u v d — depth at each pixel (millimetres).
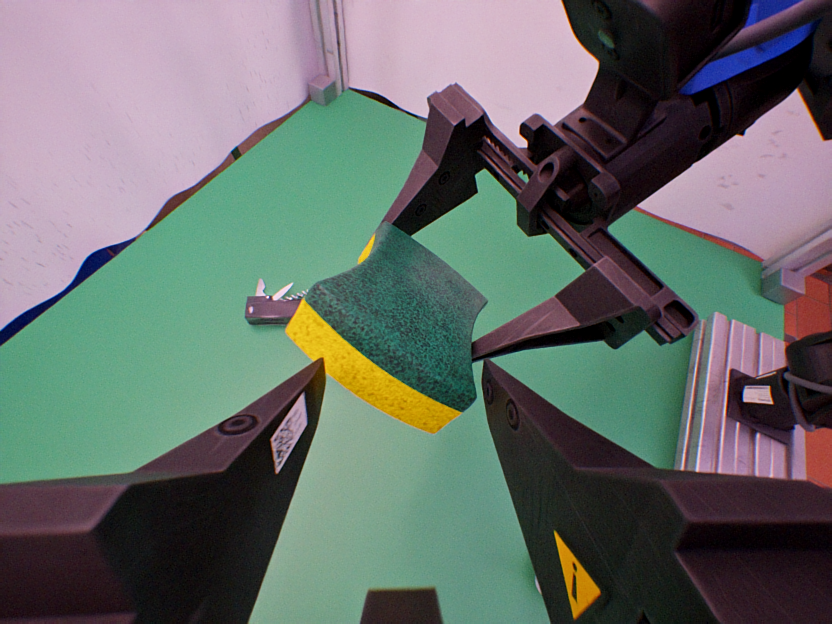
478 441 447
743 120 165
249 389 451
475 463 435
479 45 607
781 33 116
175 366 456
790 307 1605
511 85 620
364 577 373
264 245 556
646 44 104
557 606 80
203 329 482
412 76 688
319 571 372
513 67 598
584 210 181
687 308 149
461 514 408
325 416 444
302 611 356
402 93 726
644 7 92
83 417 419
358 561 379
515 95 629
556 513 78
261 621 349
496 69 614
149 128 501
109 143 464
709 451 429
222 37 544
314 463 418
